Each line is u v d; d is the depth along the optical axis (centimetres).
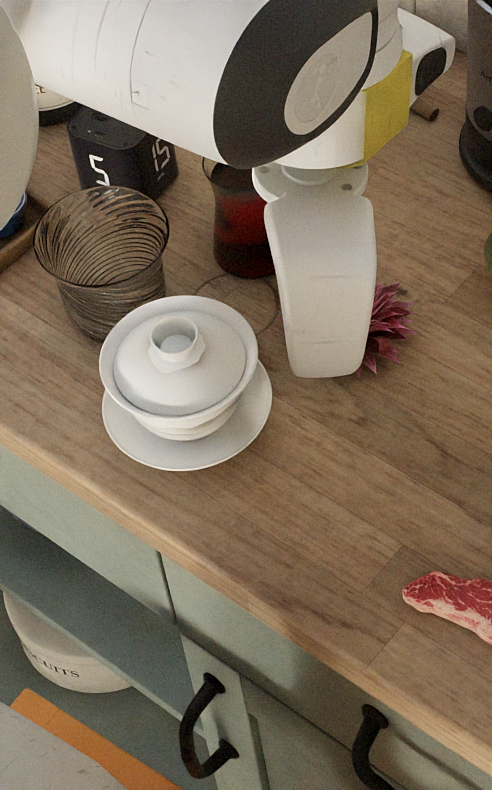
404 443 107.9
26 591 162.7
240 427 108.4
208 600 115.3
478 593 99.4
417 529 103.8
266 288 117.1
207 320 106.5
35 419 111.8
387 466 106.9
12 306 118.2
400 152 124.1
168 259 119.6
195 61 71.8
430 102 127.0
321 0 73.0
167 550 106.4
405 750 109.7
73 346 115.4
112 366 105.9
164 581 118.9
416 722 98.1
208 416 104.0
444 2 127.5
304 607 101.1
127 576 123.2
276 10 71.5
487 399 109.4
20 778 70.4
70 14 74.4
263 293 116.8
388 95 84.6
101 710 186.5
